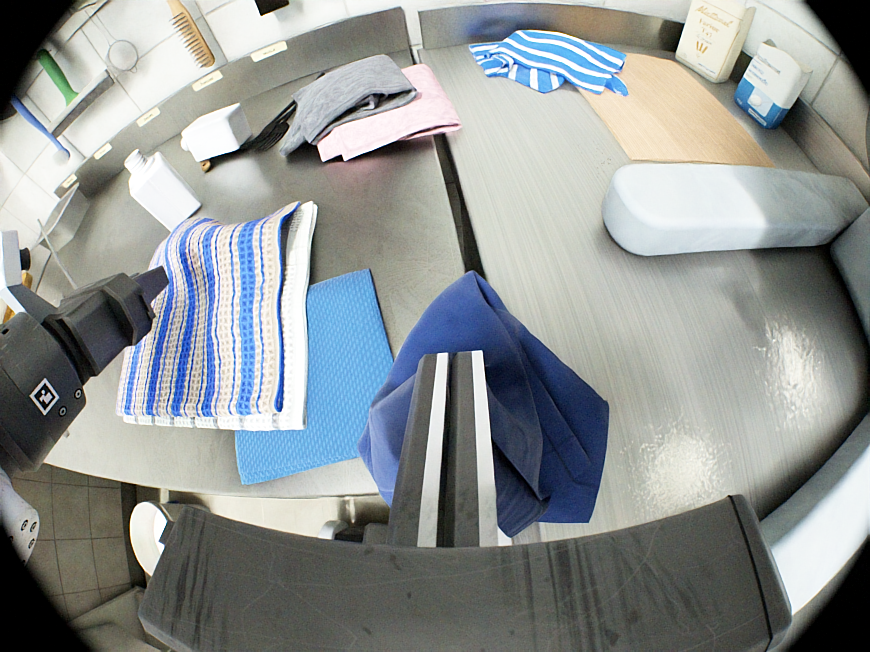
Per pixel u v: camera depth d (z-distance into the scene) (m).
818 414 0.160
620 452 0.190
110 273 0.340
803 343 0.190
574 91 0.362
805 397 0.171
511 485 0.133
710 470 0.171
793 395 0.175
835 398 0.160
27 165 0.327
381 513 0.964
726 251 0.239
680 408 0.194
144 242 0.349
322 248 0.287
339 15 0.393
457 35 0.437
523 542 0.542
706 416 0.187
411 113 0.319
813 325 0.193
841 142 0.206
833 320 0.189
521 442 0.127
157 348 0.256
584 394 0.195
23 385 0.080
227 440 0.222
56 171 0.401
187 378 0.238
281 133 0.389
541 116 0.338
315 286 0.257
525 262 0.257
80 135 0.372
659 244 0.211
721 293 0.224
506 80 0.383
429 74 0.352
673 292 0.231
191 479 0.210
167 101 0.414
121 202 0.426
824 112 0.222
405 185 0.308
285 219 0.276
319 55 0.446
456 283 0.214
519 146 0.317
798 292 0.210
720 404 0.188
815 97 0.227
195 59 0.344
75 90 0.281
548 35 0.381
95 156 0.428
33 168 0.347
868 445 0.095
